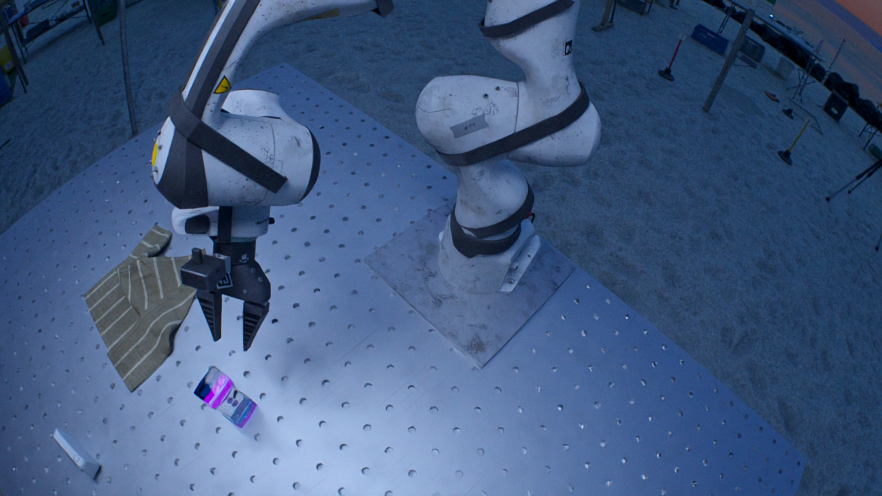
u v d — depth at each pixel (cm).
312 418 60.6
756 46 439.6
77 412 52.2
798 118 352.4
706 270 189.3
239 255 48.0
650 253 192.6
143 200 85.0
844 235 228.2
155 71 273.0
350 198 90.1
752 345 162.4
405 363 68.3
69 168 197.5
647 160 240.9
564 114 47.5
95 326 63.6
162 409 57.0
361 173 95.3
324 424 61.4
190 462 52.5
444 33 325.5
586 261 185.7
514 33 41.6
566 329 74.7
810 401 142.3
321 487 53.9
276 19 28.5
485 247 67.2
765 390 147.2
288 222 84.6
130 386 57.3
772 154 279.6
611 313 77.5
